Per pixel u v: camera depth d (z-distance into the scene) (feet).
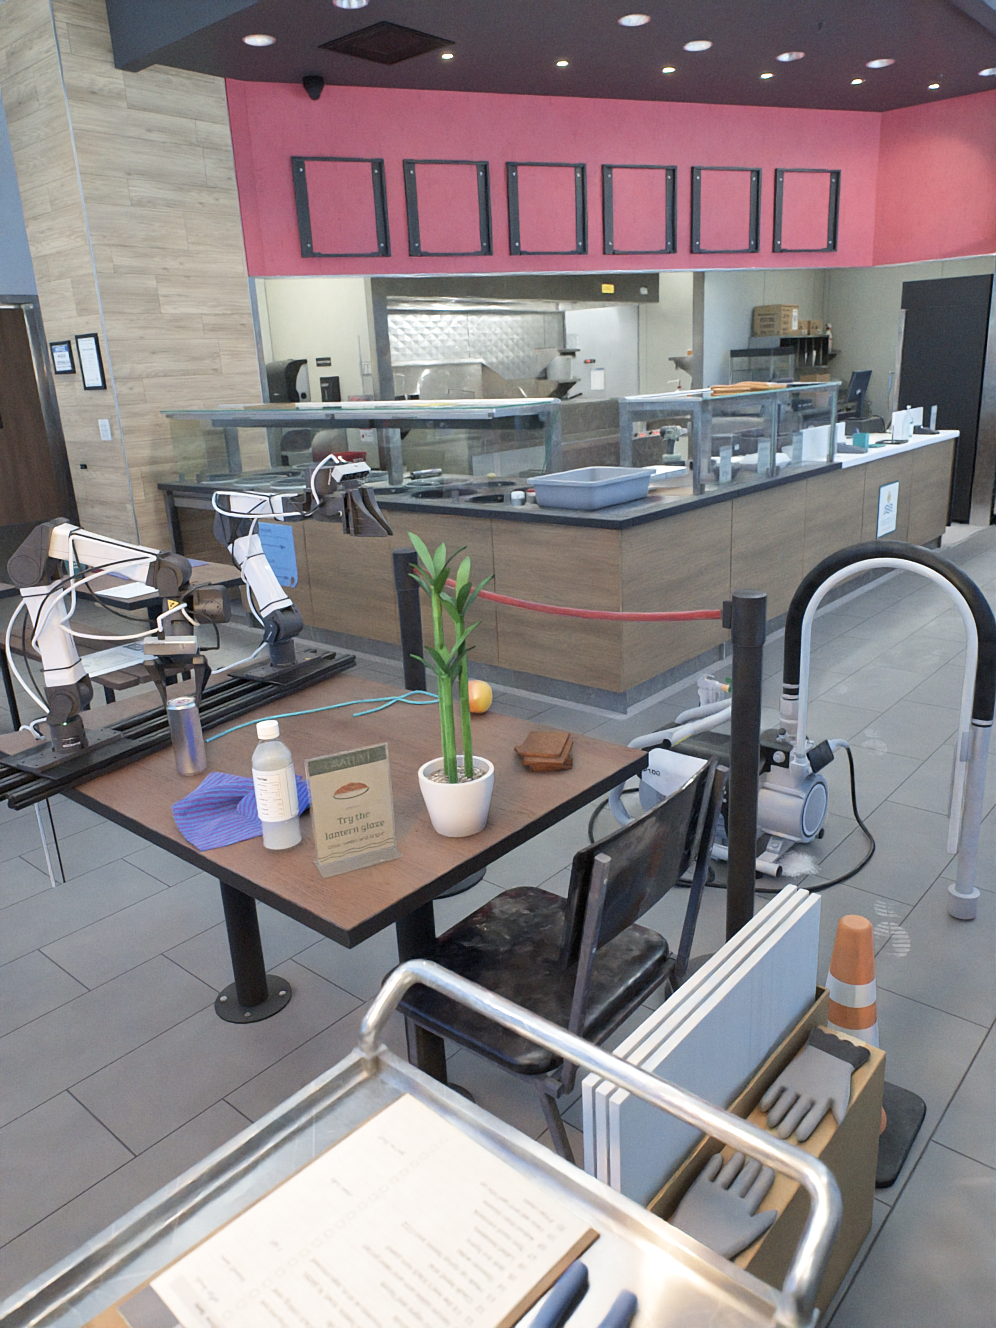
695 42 18.960
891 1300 5.126
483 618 14.924
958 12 18.028
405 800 5.566
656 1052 4.165
